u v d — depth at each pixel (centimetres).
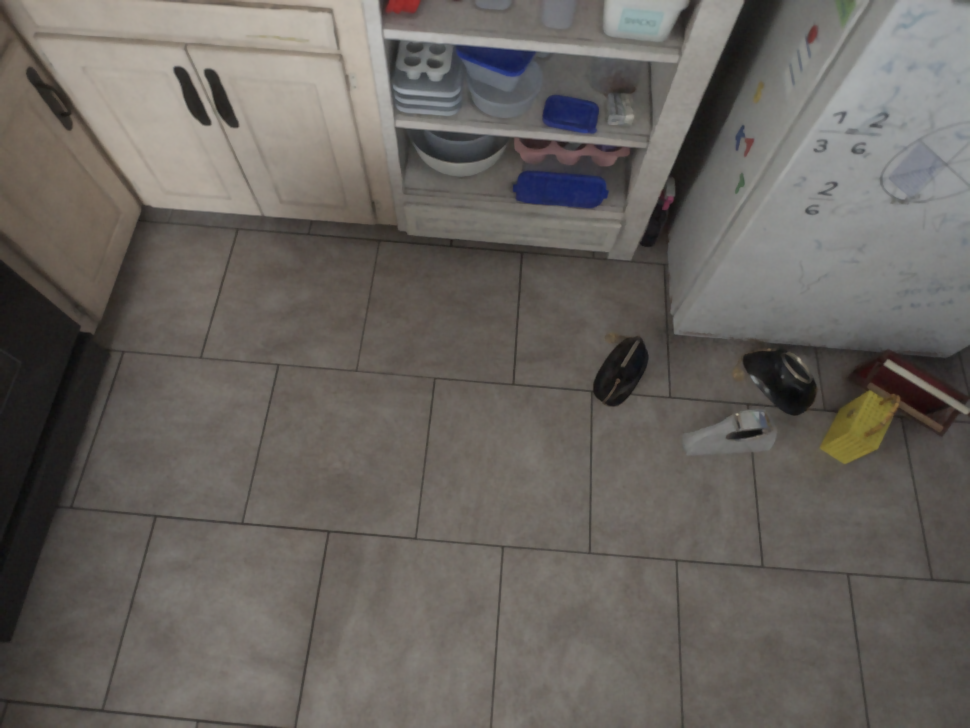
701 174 174.3
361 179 176.0
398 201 183.8
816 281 156.7
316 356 186.8
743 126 145.1
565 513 170.7
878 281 154.5
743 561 167.2
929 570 167.9
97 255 174.7
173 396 180.1
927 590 165.8
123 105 156.7
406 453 175.9
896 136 112.3
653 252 206.0
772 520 171.9
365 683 152.4
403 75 149.4
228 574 161.3
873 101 105.8
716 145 163.7
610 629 159.3
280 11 129.6
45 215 152.9
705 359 191.0
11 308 136.8
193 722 147.6
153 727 146.9
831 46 107.8
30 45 143.9
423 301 195.5
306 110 154.0
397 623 158.1
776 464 178.4
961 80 100.5
